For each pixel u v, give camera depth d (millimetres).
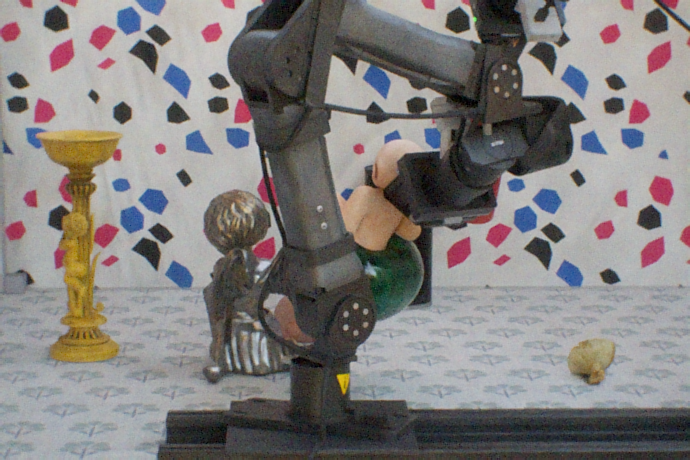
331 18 1666
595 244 2668
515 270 2669
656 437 1847
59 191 2622
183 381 2096
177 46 2594
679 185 2658
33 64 2590
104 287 2648
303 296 1768
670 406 1994
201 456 1699
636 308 2534
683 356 2238
